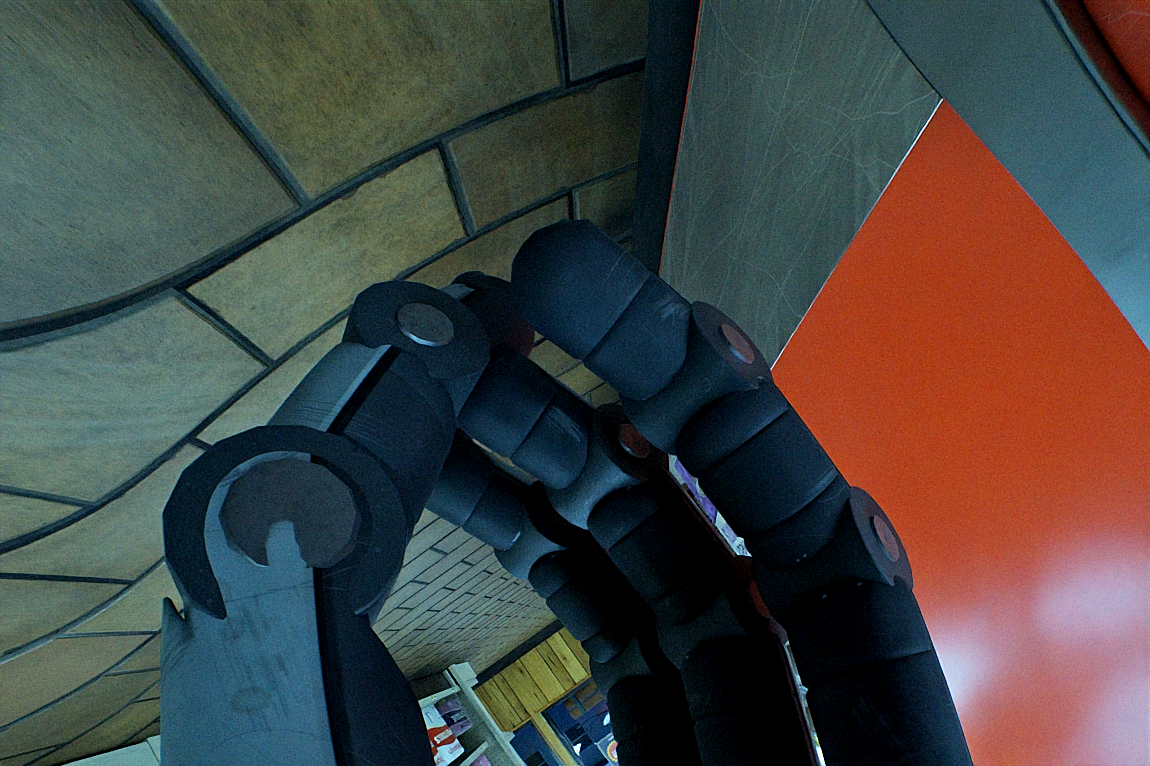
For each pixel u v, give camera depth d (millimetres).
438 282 362
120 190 179
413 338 51
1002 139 123
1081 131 110
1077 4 105
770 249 264
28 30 155
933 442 256
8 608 315
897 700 52
